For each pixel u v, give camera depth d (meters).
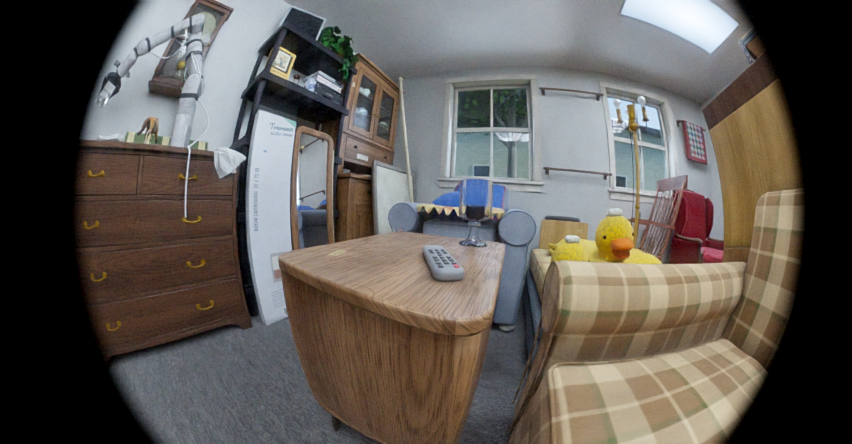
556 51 1.432
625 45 0.946
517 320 1.098
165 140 0.334
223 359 0.383
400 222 1.125
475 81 2.016
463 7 1.118
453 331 0.176
